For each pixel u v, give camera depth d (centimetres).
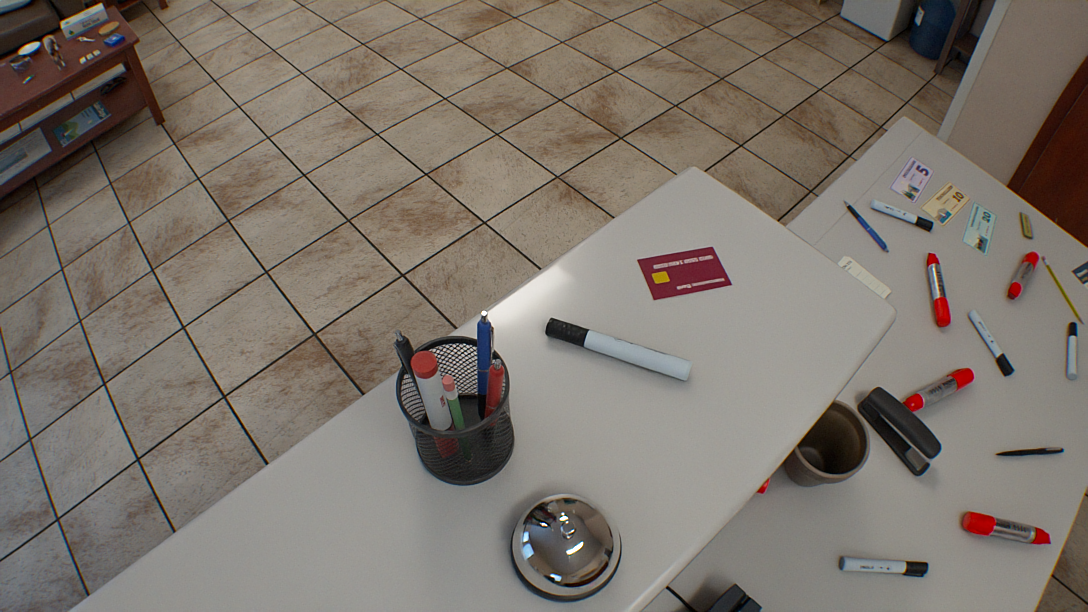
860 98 267.2
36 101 206.8
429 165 234.5
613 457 53.3
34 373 179.2
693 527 49.5
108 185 234.8
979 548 75.3
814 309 62.3
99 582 140.3
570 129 246.8
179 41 305.4
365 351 186.6
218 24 313.1
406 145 241.7
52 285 202.5
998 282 104.7
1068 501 78.1
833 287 64.0
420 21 300.7
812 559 76.7
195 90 272.8
